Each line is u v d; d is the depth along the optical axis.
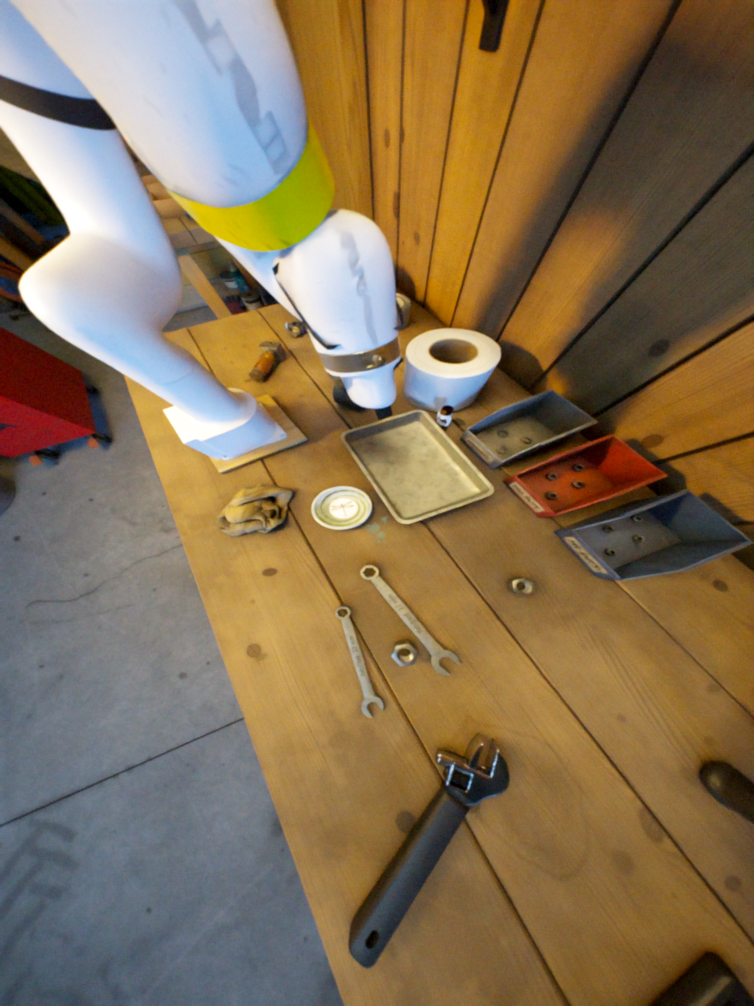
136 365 0.251
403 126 0.396
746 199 0.202
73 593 1.157
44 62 0.140
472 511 0.393
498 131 0.305
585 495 0.393
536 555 0.363
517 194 0.325
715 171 0.206
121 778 0.897
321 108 0.406
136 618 1.105
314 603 0.348
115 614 1.115
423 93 0.347
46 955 0.745
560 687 0.301
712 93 0.189
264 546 0.382
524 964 0.224
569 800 0.263
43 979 0.728
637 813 0.258
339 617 0.333
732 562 0.351
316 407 0.488
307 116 0.119
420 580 0.355
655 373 0.314
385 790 0.271
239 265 1.557
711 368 0.272
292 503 0.409
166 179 0.127
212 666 1.024
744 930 0.230
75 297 0.195
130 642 1.069
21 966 0.739
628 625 0.325
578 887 0.240
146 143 0.106
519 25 0.246
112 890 0.792
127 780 0.894
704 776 0.262
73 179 0.185
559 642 0.320
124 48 0.081
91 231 0.209
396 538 0.380
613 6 0.201
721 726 0.282
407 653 0.321
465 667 0.313
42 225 2.684
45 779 0.903
